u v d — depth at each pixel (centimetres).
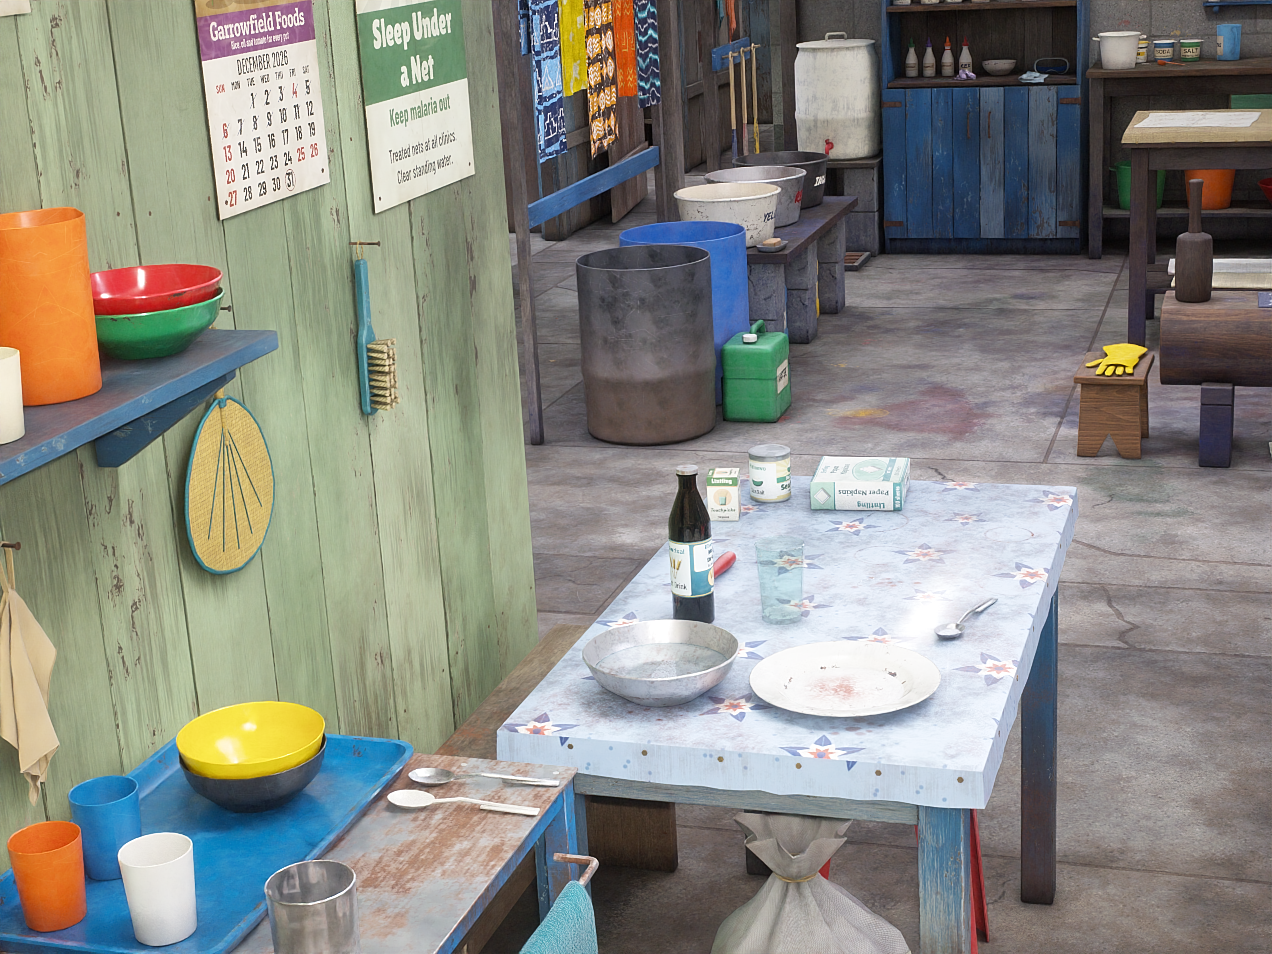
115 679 236.1
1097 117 868.3
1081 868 352.5
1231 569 494.9
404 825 220.1
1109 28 902.6
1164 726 408.1
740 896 349.5
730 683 253.6
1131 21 898.8
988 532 305.3
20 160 214.1
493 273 345.4
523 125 1022.6
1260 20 881.9
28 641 214.9
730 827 375.3
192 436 250.8
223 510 255.0
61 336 195.4
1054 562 294.3
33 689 213.7
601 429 637.9
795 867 264.3
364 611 301.1
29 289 192.9
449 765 234.6
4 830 215.9
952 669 254.0
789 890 268.5
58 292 194.2
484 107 338.6
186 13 245.6
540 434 640.7
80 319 196.9
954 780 226.9
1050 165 888.3
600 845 361.9
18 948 196.2
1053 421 634.4
